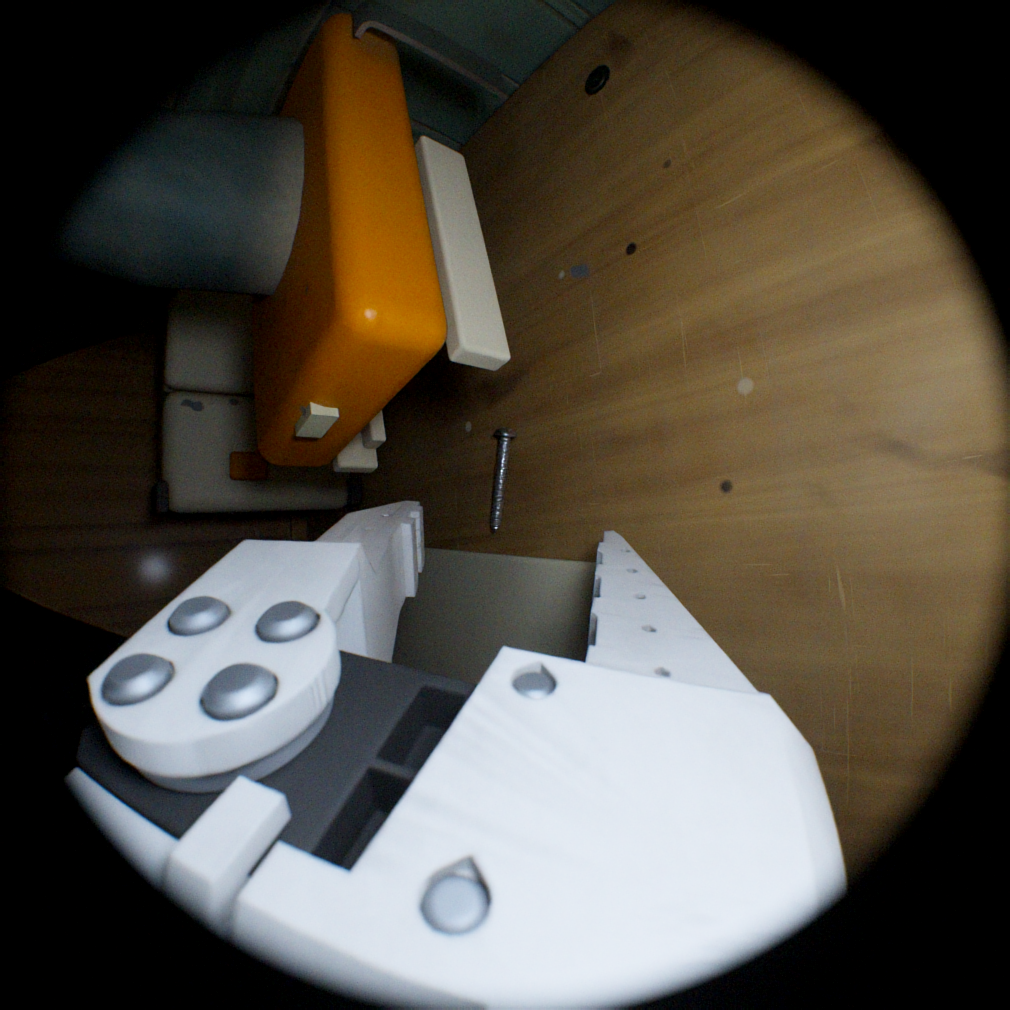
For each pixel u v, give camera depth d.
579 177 0.137
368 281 0.077
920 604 0.075
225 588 0.050
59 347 0.358
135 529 0.268
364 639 0.064
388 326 0.079
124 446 0.270
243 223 0.091
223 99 0.161
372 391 0.096
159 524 0.278
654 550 0.120
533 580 0.151
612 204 0.128
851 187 0.081
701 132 0.106
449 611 0.189
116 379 0.272
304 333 0.091
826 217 0.086
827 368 0.088
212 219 0.087
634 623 0.065
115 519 0.261
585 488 0.137
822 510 0.089
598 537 0.133
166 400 0.203
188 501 0.207
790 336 0.093
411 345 0.083
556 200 0.145
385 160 0.088
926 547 0.075
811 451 0.091
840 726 0.085
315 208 0.088
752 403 0.100
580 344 0.138
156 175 0.077
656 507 0.119
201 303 0.210
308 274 0.090
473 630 0.177
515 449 0.161
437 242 0.094
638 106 0.119
